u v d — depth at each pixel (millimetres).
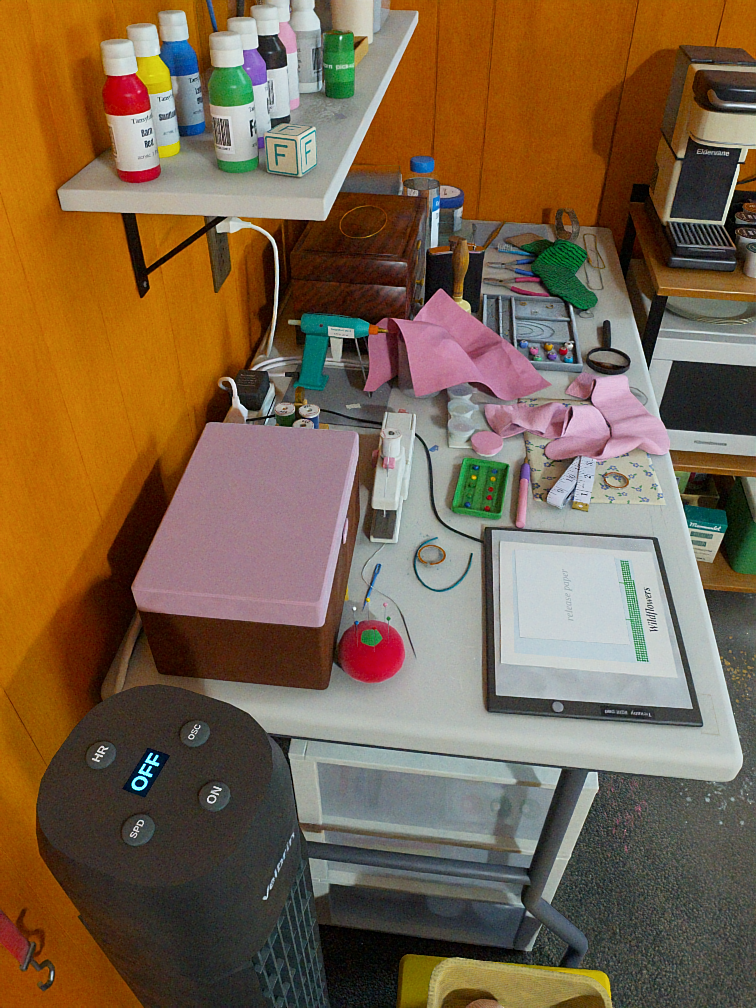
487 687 734
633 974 1203
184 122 693
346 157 660
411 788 1203
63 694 695
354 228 1166
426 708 722
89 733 489
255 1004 555
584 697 723
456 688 739
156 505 884
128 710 502
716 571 1698
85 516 711
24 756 634
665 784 1449
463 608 813
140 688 514
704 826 1385
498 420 1038
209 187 602
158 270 829
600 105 1438
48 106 583
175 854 431
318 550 701
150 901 424
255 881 457
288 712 721
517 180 1552
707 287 1241
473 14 1366
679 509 930
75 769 470
